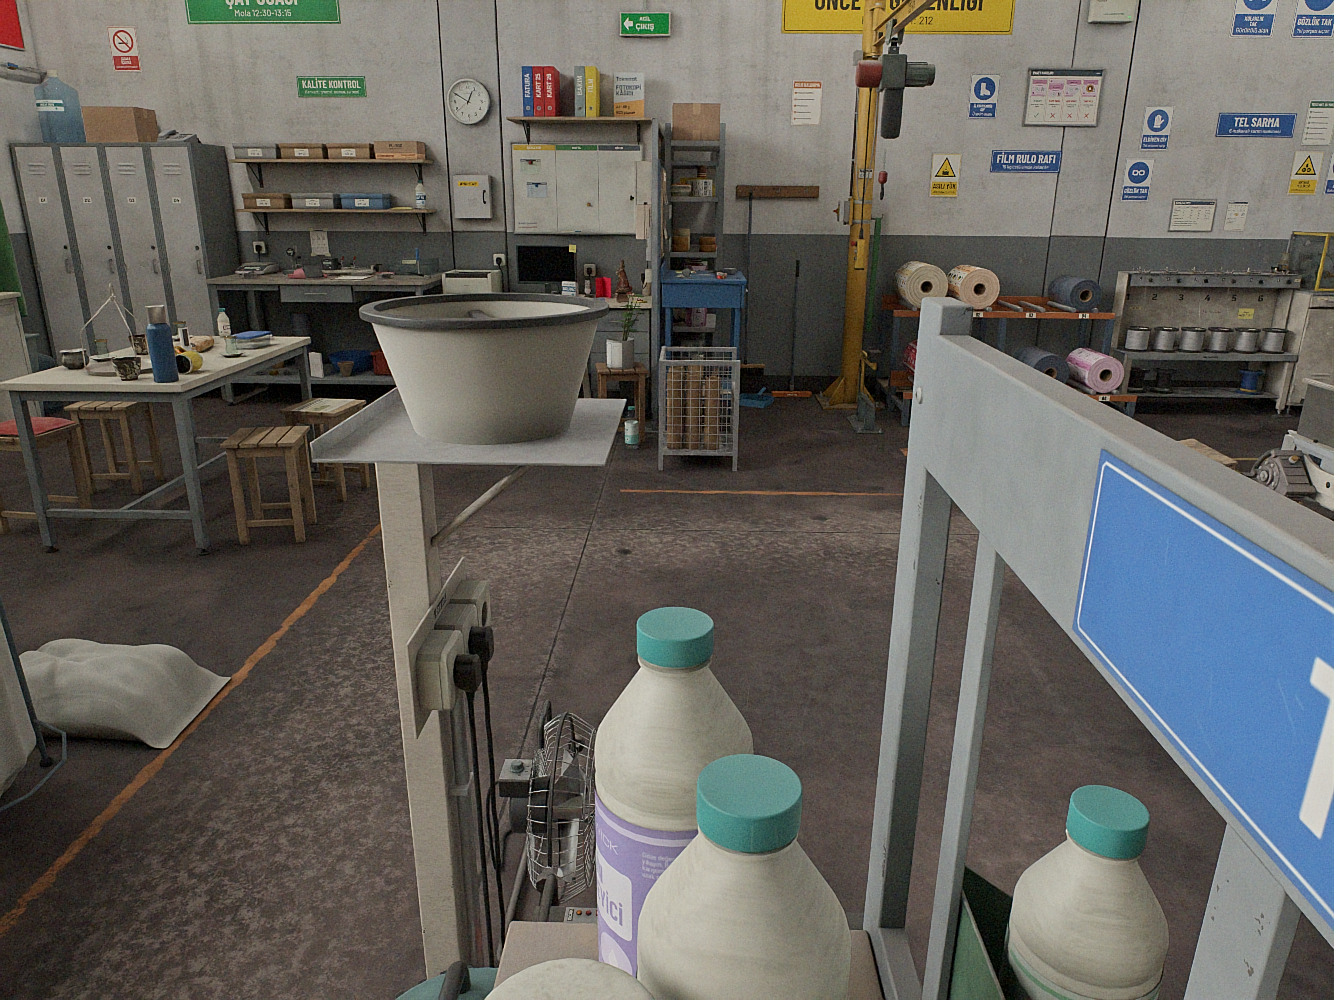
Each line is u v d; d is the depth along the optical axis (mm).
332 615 3332
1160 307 6571
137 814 2253
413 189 6751
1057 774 2436
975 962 444
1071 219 6689
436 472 5056
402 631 1282
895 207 6698
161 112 6627
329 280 6283
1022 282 6841
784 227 6764
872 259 6506
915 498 501
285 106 6592
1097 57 6345
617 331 6967
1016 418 346
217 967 1808
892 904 573
